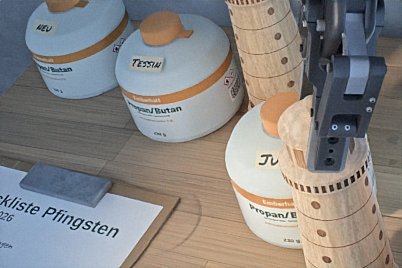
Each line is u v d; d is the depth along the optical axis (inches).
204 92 29.28
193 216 27.64
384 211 25.57
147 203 28.45
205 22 30.32
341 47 16.83
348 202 20.05
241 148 24.74
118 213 28.47
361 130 16.88
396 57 30.89
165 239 27.20
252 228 25.95
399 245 24.44
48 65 33.37
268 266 25.21
